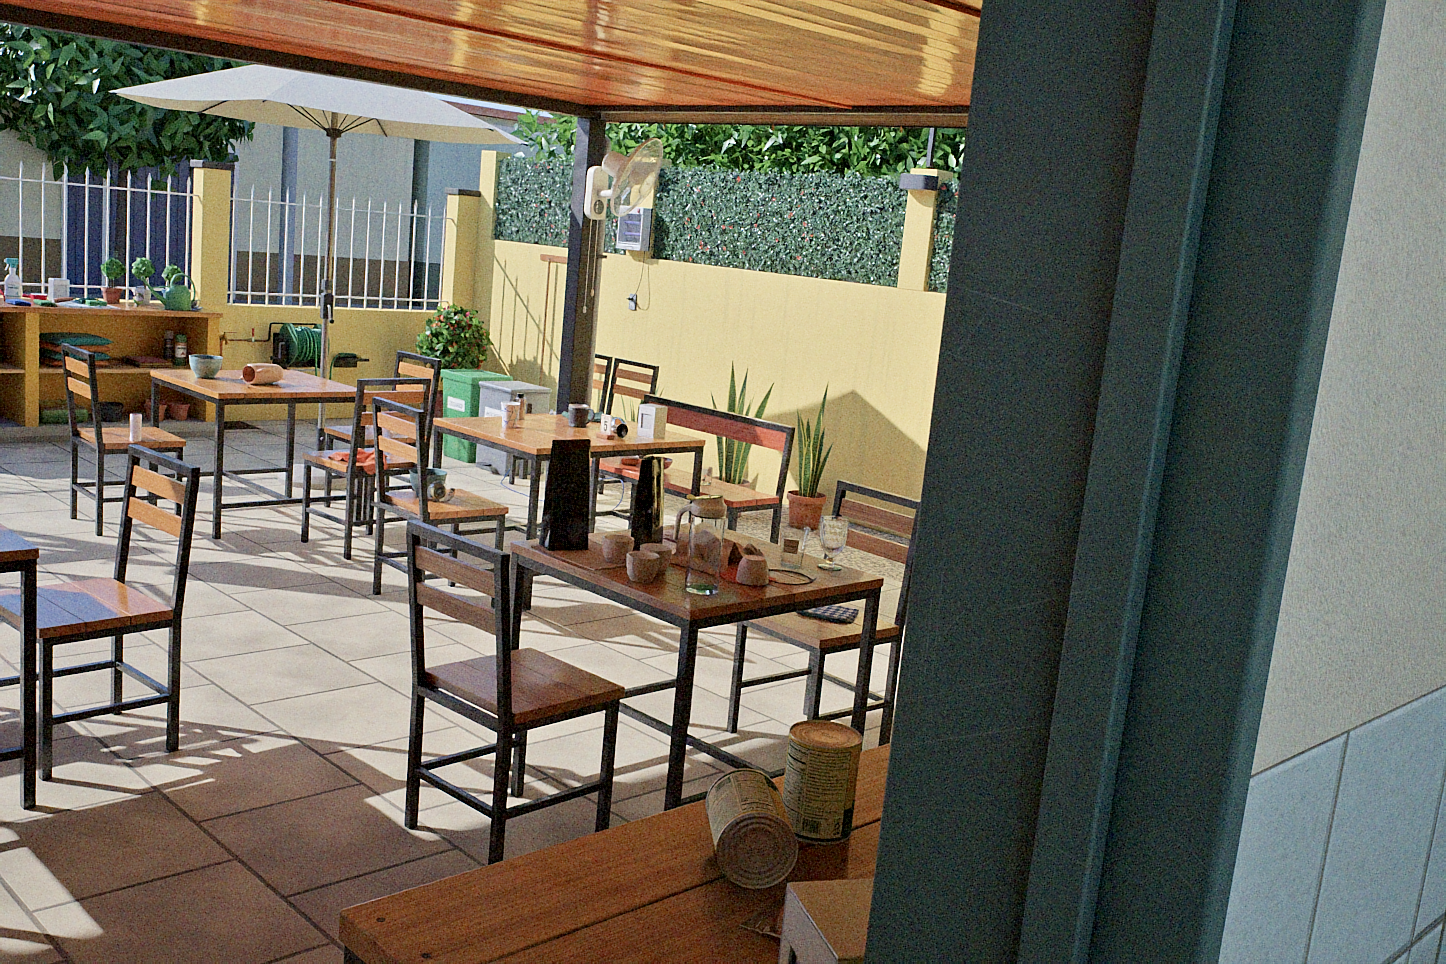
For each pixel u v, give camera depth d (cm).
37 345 846.1
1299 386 47.5
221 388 664.7
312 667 496.6
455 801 395.8
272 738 428.6
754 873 124.7
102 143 1681.6
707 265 929.7
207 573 603.9
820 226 857.5
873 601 409.3
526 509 799.1
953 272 57.4
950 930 59.6
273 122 860.5
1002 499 56.4
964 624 58.1
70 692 450.5
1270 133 47.6
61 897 322.8
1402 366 54.7
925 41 383.9
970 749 58.3
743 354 908.5
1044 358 54.5
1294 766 55.0
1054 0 53.3
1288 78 47.0
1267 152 47.7
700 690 512.3
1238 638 49.5
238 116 849.4
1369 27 45.7
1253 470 48.7
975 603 57.6
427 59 556.1
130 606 400.7
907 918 61.3
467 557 675.4
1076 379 53.6
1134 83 51.1
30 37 1711.6
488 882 121.1
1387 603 58.9
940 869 59.8
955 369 57.7
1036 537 55.3
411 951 108.7
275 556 643.0
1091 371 53.1
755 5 351.5
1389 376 53.9
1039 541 55.2
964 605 58.1
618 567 391.6
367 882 343.8
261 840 360.7
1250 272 48.4
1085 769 53.0
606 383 857.1
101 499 646.2
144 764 400.5
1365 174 48.5
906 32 371.4
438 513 564.3
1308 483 50.4
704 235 930.7
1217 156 49.0
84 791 379.3
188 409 949.2
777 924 117.1
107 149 1795.1
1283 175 47.3
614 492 875.1
